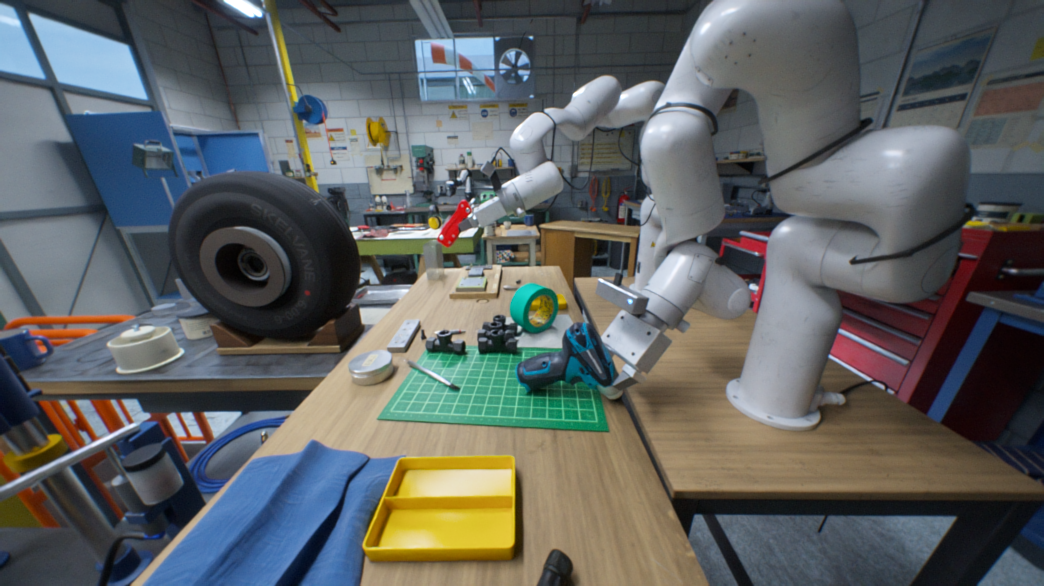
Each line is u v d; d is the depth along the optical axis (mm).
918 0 1578
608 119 909
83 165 2737
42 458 553
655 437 478
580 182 4395
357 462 420
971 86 1398
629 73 3939
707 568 1059
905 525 1166
